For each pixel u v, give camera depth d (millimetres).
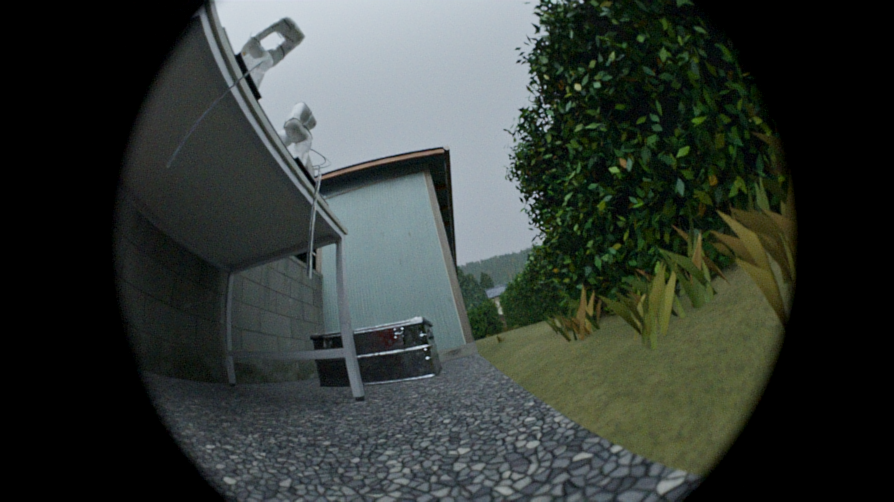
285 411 383
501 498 91
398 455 210
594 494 53
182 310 415
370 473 151
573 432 168
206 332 556
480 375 784
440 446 234
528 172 1845
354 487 112
